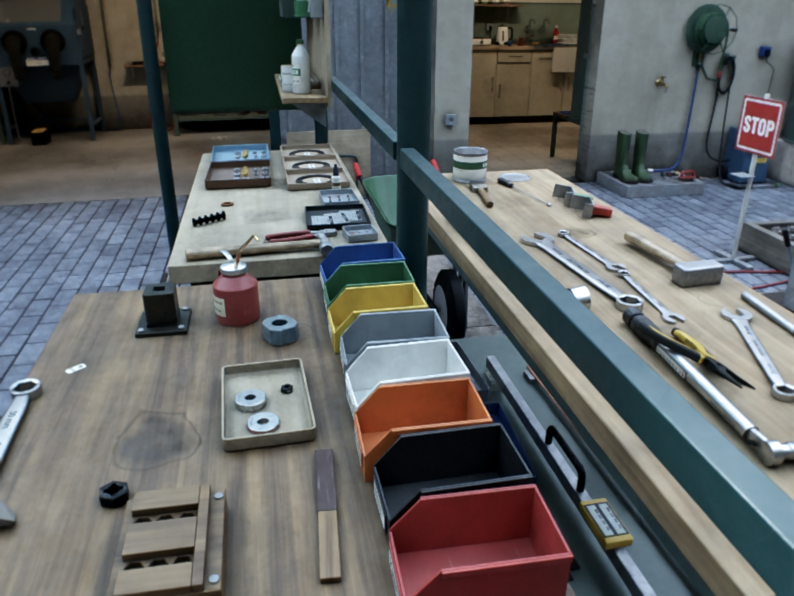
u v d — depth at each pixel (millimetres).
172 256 1501
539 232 1689
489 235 864
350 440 910
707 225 4542
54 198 5137
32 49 6772
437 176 1149
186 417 959
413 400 911
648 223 4572
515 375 2293
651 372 547
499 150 6752
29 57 6811
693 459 458
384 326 1114
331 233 1622
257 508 787
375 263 1310
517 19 8270
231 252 1485
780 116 3431
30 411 969
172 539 686
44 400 996
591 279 1404
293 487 822
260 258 1490
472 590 622
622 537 1473
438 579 609
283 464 863
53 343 1163
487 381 2257
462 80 5066
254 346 1156
